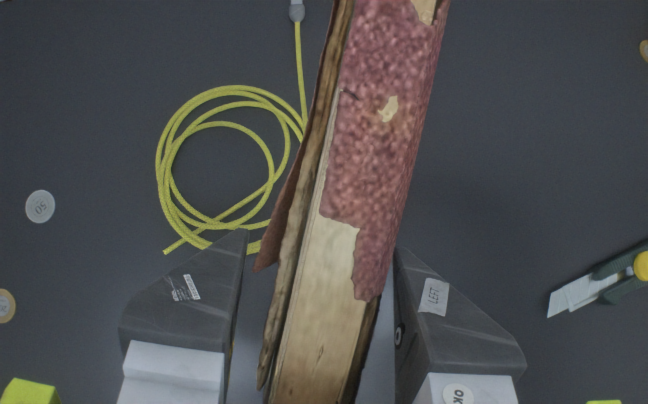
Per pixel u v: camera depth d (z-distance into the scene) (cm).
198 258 14.8
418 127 14.8
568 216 43.4
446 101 44.0
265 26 43.6
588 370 41.3
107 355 37.8
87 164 40.1
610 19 47.8
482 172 43.2
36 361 37.0
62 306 38.0
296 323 15.6
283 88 42.8
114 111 41.1
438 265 41.5
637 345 42.1
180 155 41.0
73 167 40.0
